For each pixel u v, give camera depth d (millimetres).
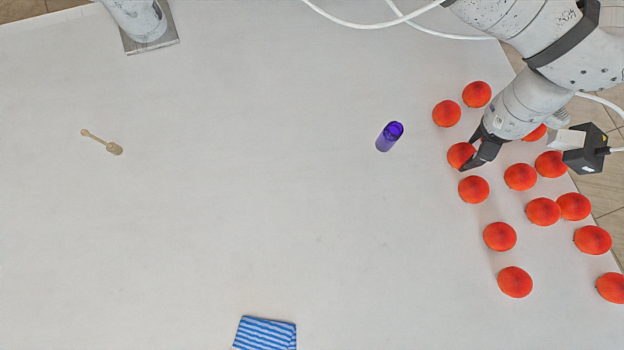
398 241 657
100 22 738
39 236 631
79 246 629
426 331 622
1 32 725
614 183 1523
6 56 710
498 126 499
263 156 685
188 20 748
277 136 696
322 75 732
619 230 1475
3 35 724
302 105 714
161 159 674
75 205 646
